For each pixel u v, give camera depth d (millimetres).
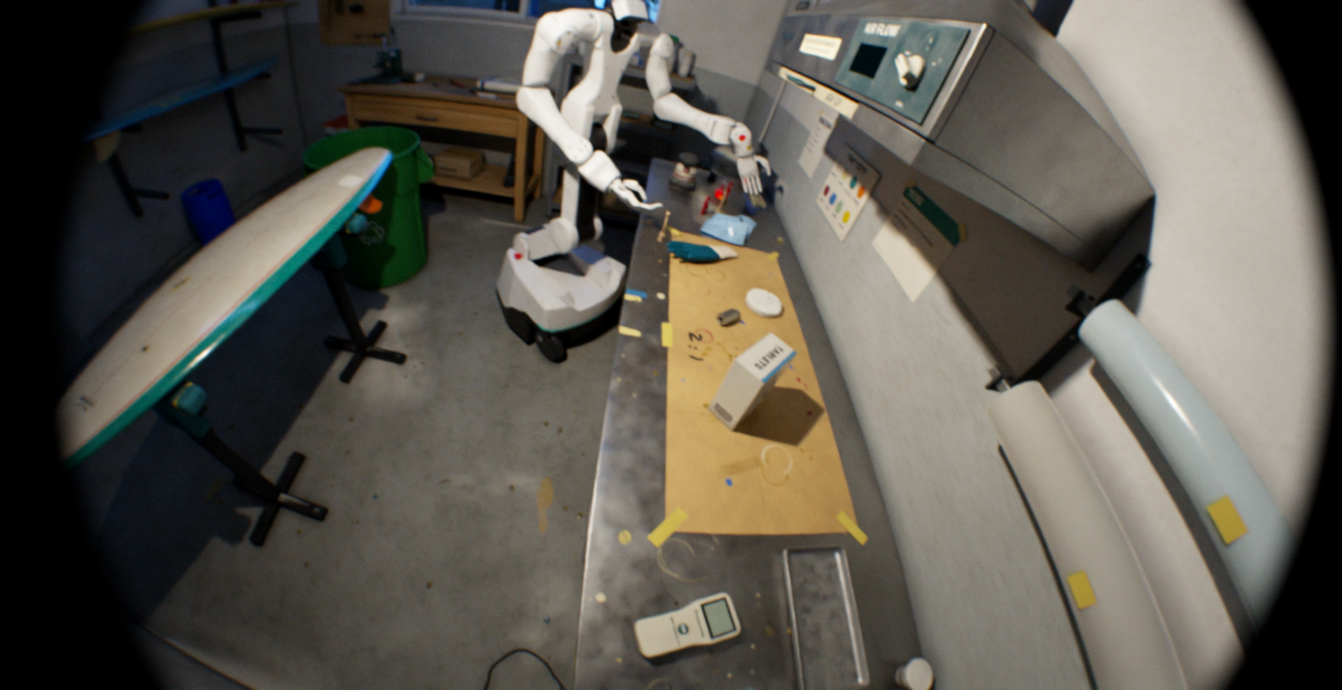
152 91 849
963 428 591
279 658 615
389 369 1521
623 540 561
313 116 2224
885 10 381
